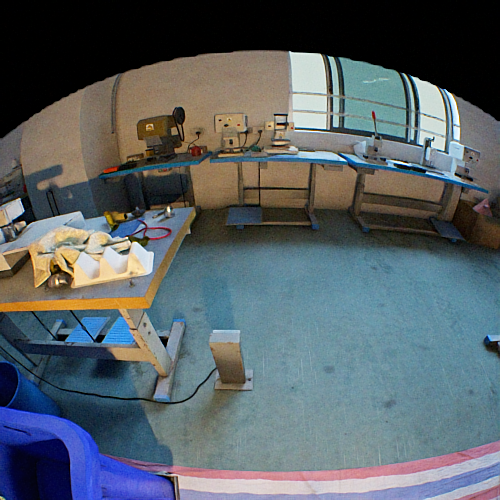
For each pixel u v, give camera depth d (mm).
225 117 1423
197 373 1277
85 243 678
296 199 2545
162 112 1611
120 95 1271
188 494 847
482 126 1278
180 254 2002
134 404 1147
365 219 2476
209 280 1767
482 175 1958
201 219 2450
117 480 402
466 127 1417
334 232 2242
